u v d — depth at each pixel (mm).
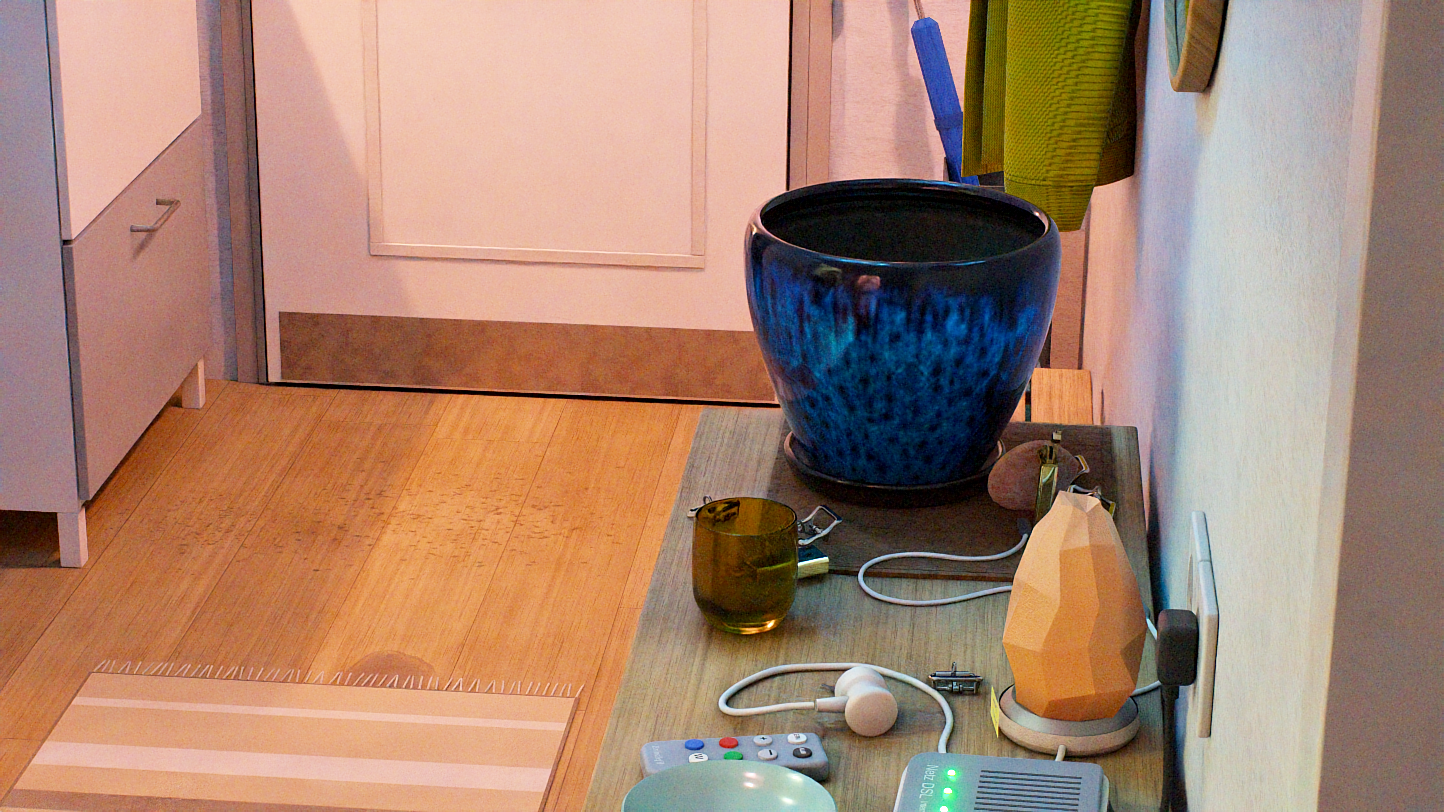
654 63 4815
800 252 2377
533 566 4374
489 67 4844
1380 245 1068
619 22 4798
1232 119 1894
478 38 4829
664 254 4921
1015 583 2078
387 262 4976
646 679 2173
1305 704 1185
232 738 3838
